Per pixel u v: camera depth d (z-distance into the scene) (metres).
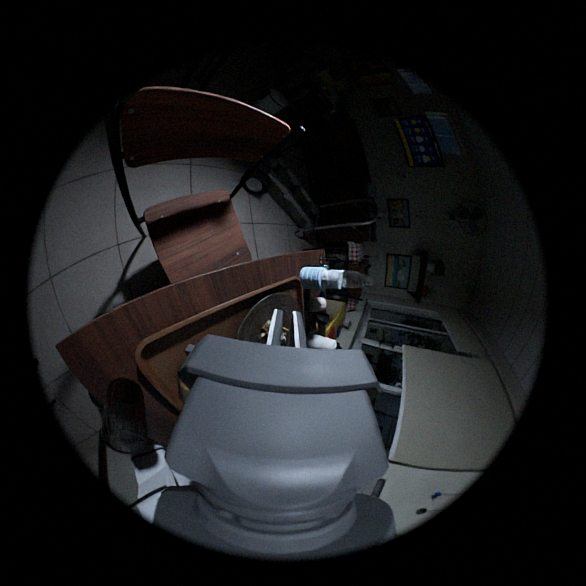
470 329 0.584
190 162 0.466
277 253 1.353
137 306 0.112
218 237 0.448
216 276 0.211
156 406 0.119
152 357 0.127
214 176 0.646
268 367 0.052
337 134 0.622
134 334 0.108
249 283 0.272
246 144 0.190
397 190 1.116
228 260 0.506
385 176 1.113
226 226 0.463
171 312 0.156
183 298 0.170
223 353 0.054
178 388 0.159
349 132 0.938
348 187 1.259
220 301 0.225
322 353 0.062
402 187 1.043
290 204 1.369
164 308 0.146
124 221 0.304
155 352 0.132
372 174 1.214
